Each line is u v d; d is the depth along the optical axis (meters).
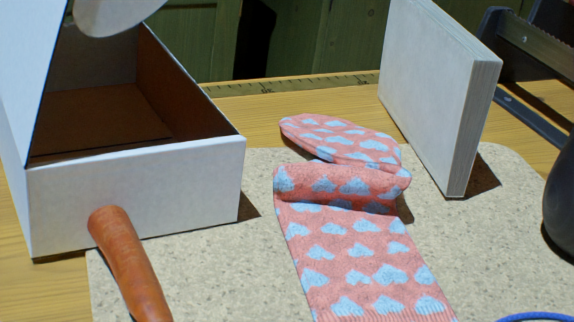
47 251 0.395
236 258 0.426
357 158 0.508
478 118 0.486
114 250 0.372
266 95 0.632
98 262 0.403
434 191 0.525
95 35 0.346
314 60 1.848
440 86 0.516
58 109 0.542
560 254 0.476
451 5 1.960
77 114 0.539
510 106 0.680
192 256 0.421
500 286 0.437
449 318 0.394
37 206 0.377
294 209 0.466
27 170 0.363
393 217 0.475
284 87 0.649
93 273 0.394
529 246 0.479
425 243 0.466
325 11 1.784
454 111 0.492
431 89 0.532
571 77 0.615
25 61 0.381
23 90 0.378
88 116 0.539
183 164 0.412
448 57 0.502
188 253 0.423
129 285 0.347
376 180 0.457
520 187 0.548
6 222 0.425
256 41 2.139
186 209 0.430
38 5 0.372
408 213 0.494
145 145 0.514
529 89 0.741
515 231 0.493
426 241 0.469
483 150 0.593
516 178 0.560
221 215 0.446
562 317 0.411
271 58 2.062
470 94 0.474
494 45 0.707
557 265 0.464
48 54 0.342
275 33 2.021
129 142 0.515
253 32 2.150
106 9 0.342
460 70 0.483
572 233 0.449
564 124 0.677
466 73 0.473
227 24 1.720
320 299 0.394
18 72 0.392
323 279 0.409
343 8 1.803
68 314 0.368
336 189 0.463
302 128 0.560
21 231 0.420
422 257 0.453
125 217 0.397
